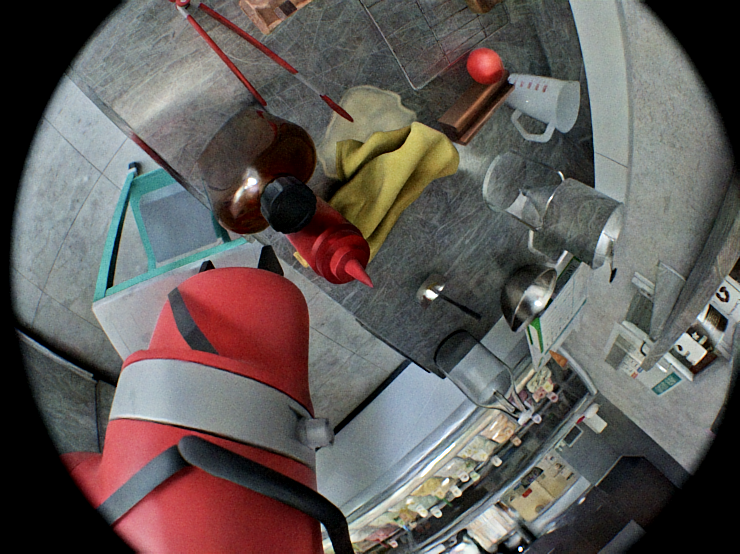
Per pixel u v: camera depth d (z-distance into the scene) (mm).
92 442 779
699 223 487
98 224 918
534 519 3599
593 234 459
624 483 2124
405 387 2412
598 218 453
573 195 492
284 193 184
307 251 296
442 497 2546
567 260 1035
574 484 3559
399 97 426
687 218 518
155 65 235
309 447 95
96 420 892
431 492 2519
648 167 544
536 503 7681
